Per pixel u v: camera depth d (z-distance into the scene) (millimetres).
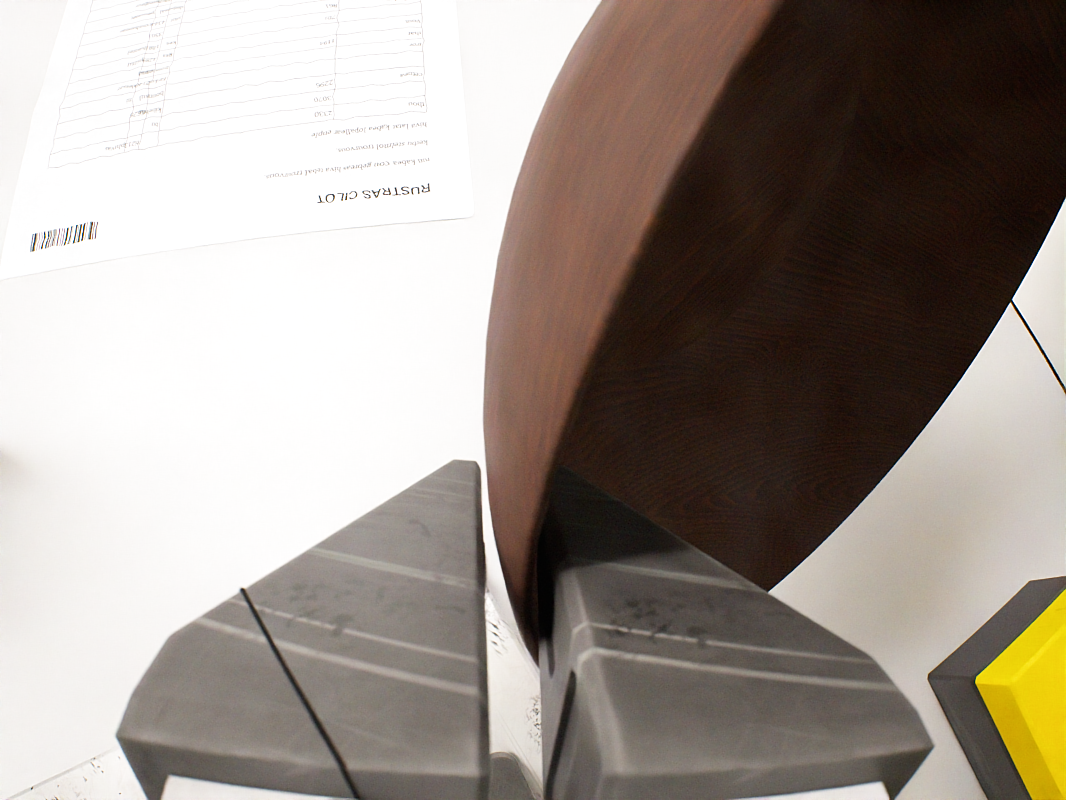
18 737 217
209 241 277
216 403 259
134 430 254
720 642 60
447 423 263
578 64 67
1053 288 269
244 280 274
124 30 309
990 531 264
